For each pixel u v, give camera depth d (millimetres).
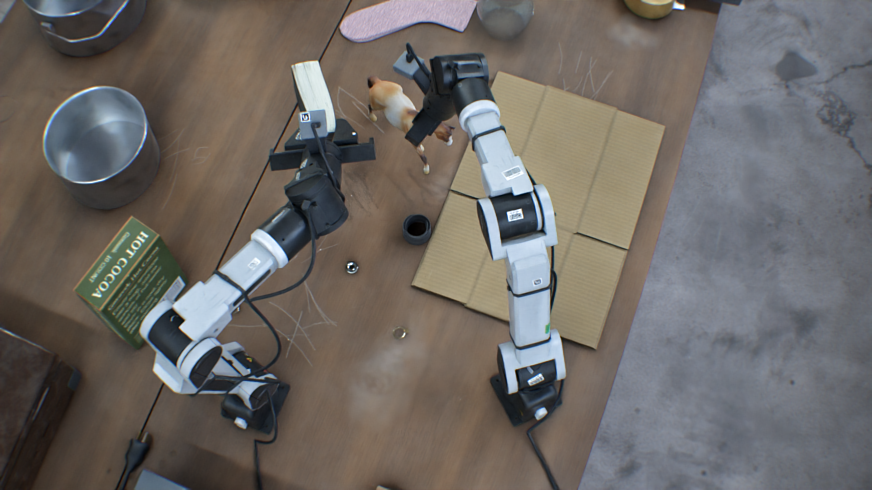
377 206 1722
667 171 1746
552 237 1301
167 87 1824
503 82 1811
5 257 1690
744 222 2646
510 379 1444
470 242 1686
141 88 1825
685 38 1861
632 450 2404
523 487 1529
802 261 2599
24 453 1463
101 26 1787
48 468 1539
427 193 1731
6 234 1708
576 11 1885
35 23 1894
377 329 1635
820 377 2468
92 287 1447
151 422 1572
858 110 2791
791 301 2553
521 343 1400
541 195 1286
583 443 1556
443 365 1610
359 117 1793
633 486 2368
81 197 1689
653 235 1697
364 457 1550
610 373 1601
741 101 2799
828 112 2787
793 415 2429
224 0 1903
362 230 1705
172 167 1757
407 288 1662
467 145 1768
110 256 1467
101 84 1830
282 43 1859
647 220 1708
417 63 1498
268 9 1892
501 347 1435
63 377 1529
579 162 1745
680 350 2505
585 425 1567
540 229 1309
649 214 1713
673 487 2364
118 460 1547
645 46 1853
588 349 1618
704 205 2667
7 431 1428
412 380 1600
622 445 2410
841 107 2794
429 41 1857
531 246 1296
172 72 1838
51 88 1830
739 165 2716
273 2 1899
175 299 1653
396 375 1604
